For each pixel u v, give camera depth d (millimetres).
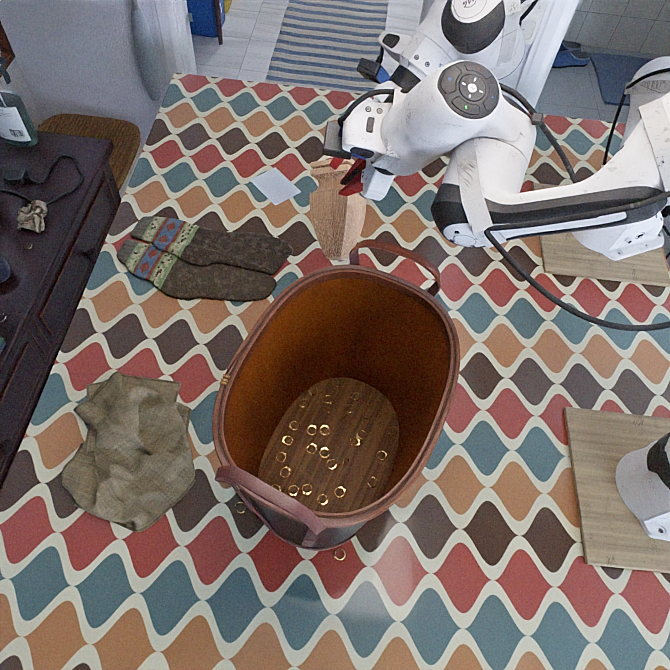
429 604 925
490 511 1013
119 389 1063
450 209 686
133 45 1811
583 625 923
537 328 1235
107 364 1122
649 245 1363
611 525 1002
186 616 893
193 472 1010
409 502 1013
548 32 1629
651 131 569
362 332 1010
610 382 1173
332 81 3178
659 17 3371
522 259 1340
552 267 1317
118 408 1032
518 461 1067
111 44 1816
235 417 829
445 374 842
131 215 1336
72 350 1134
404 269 1300
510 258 657
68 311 1468
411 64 975
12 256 1320
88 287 1218
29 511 963
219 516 979
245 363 807
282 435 1050
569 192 619
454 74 634
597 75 3378
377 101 978
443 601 929
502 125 668
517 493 1034
